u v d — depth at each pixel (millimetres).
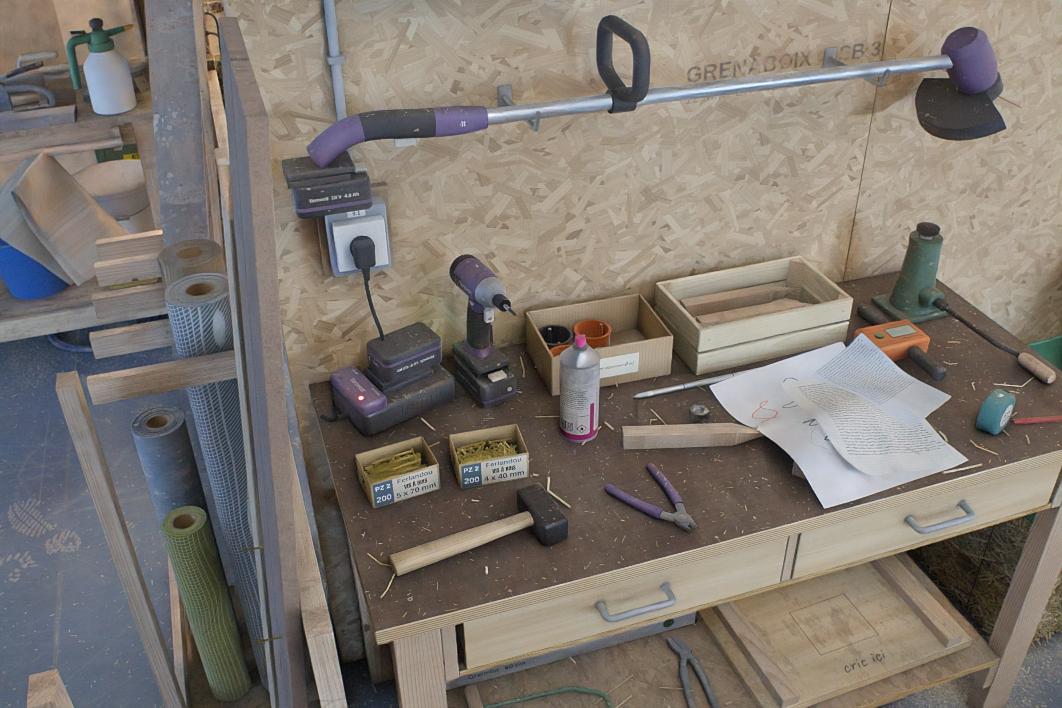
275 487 1059
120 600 2492
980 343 1970
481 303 1706
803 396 1815
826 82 1738
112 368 3357
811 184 2021
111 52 2907
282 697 1545
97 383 1641
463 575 1471
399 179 1729
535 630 1524
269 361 977
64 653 2351
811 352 1893
